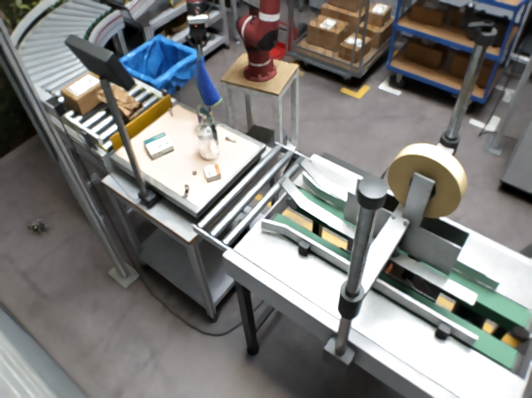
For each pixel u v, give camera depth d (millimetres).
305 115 3504
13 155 3369
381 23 3650
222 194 1937
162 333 2349
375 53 3616
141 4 3154
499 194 2869
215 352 2267
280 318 2375
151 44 3153
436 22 3239
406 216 1306
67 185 3121
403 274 1523
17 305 2498
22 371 773
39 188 3116
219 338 2316
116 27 3055
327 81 3797
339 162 1962
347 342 1355
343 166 1945
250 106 2997
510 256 1587
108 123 2215
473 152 3140
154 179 1925
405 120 3407
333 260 1570
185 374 2198
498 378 1304
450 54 3634
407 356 1366
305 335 2304
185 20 3802
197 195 1849
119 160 2018
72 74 2496
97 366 2243
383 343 1398
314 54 3722
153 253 2496
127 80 1429
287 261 1621
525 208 2782
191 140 2082
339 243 2678
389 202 1431
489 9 3572
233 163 1965
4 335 1029
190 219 1897
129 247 2735
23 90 1608
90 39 2786
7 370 633
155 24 3378
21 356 972
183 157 2007
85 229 2847
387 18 3716
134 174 1823
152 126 2167
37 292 2550
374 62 3662
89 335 2359
